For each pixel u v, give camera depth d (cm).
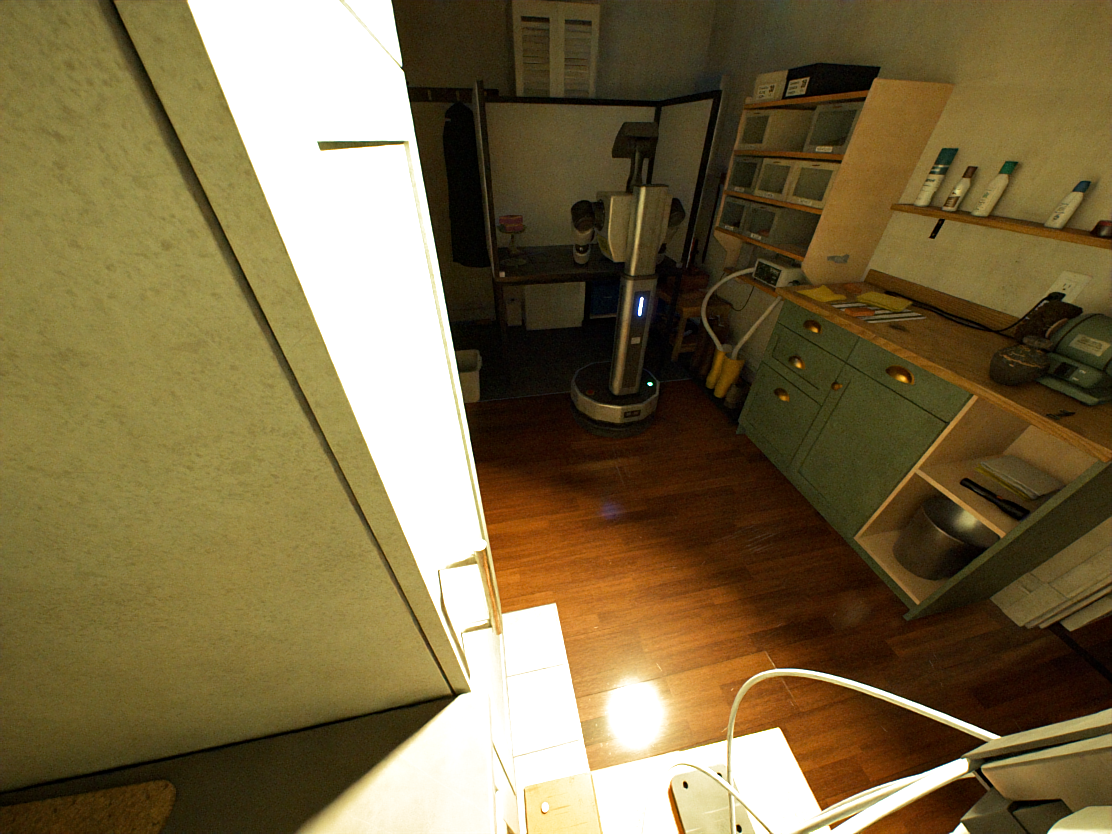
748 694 115.8
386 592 26.1
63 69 9.2
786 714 111.7
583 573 148.3
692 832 36.2
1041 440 120.9
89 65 9.2
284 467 17.9
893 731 108.2
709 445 211.2
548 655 124.4
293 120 14.2
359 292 19.8
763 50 216.3
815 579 146.7
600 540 160.6
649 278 164.4
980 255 132.9
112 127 10.0
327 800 33.3
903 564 138.8
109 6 9.0
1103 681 117.8
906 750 104.7
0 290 11.6
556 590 142.6
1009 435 124.3
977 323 133.6
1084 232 104.6
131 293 12.4
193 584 21.6
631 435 211.1
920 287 151.7
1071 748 11.6
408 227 41.0
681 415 234.0
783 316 172.1
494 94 254.6
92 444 15.3
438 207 290.1
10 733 27.6
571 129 235.1
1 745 28.4
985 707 112.7
